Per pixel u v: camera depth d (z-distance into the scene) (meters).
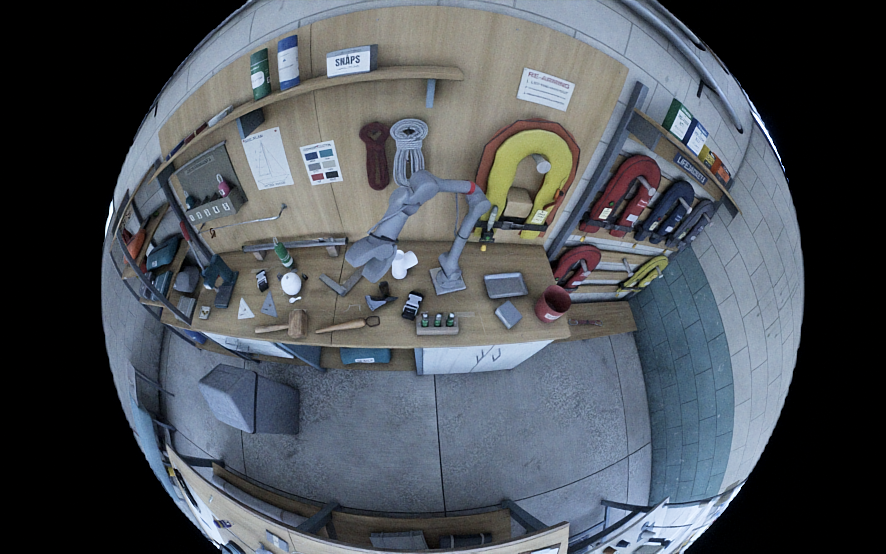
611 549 0.407
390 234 0.646
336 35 0.349
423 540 0.859
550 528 0.629
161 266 0.703
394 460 1.381
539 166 0.714
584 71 0.491
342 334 0.970
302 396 1.504
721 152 0.531
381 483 1.267
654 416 1.564
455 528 0.984
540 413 1.662
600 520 1.066
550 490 1.314
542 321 1.112
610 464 1.401
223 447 1.019
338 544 0.483
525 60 0.497
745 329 0.669
